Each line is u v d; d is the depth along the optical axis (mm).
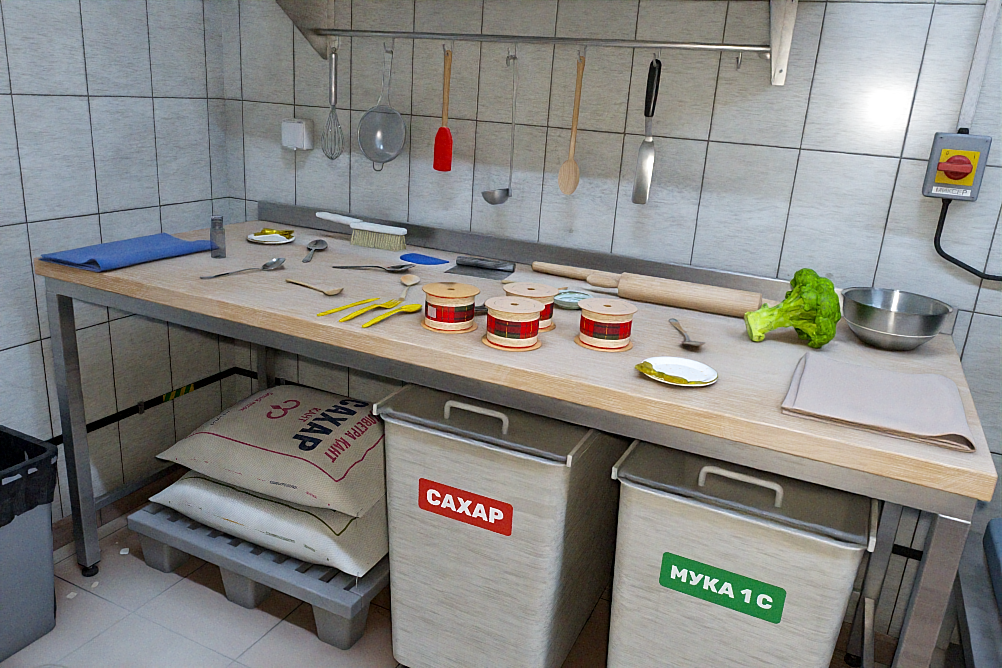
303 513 1843
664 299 1675
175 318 1607
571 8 1823
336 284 1689
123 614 1875
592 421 1239
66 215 1952
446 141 1972
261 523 1865
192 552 1934
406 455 1456
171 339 2341
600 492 1613
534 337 1355
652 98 1718
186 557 2085
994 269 1578
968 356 1639
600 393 1206
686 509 1232
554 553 1393
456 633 1534
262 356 2467
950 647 1742
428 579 1524
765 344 1469
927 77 1547
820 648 1197
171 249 1821
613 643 1381
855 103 1614
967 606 1429
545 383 1244
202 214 2358
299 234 2194
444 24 1974
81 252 1766
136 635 1809
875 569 1778
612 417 1222
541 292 1453
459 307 1401
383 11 2041
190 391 2447
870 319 1454
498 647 1497
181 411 2434
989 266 1581
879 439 1074
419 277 1799
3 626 1681
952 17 1504
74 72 1898
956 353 1493
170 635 1817
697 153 1780
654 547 1279
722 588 1241
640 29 1767
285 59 2216
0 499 1589
